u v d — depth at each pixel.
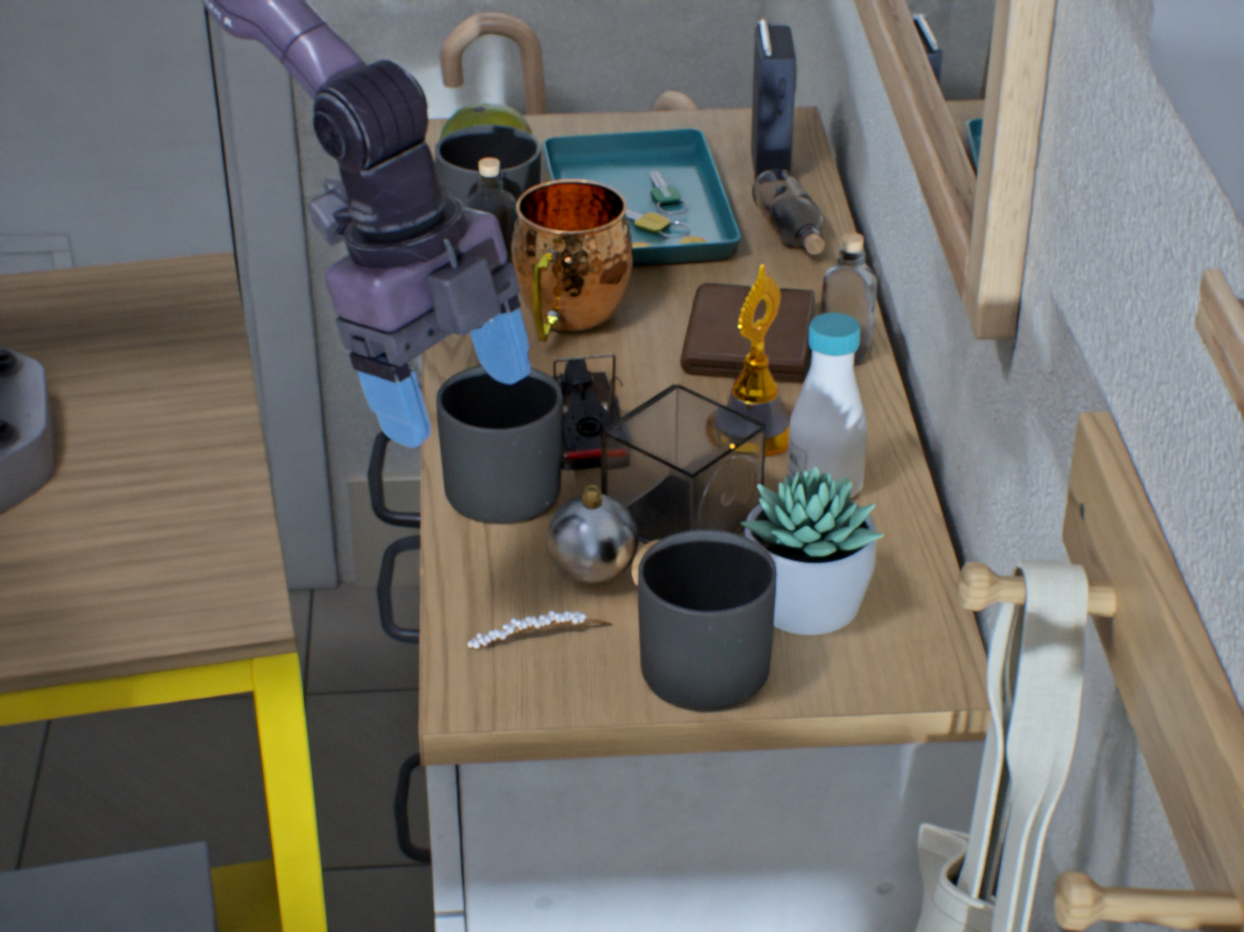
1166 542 1.095
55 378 1.845
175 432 1.782
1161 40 1.039
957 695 1.414
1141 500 1.121
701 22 2.602
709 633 1.361
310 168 2.678
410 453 2.922
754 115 1.948
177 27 2.567
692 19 2.600
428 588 1.502
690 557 1.428
